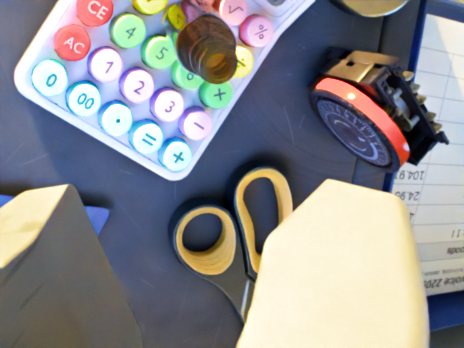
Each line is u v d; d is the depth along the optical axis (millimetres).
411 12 359
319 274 81
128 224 323
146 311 348
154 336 357
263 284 80
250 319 73
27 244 99
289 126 348
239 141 336
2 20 258
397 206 98
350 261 83
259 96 332
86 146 298
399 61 283
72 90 265
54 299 107
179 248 328
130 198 318
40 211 111
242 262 351
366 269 81
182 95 299
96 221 305
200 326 370
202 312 366
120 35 265
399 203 99
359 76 296
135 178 316
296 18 306
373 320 71
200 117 297
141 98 280
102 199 311
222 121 313
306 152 359
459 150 551
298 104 345
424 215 559
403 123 317
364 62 303
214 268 344
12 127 277
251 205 355
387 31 356
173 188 328
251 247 351
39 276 102
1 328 94
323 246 87
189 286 355
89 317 121
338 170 375
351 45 347
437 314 604
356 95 294
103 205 313
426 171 540
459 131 543
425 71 499
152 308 349
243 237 345
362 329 70
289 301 76
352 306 74
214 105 298
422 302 76
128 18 264
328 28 337
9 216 111
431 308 616
